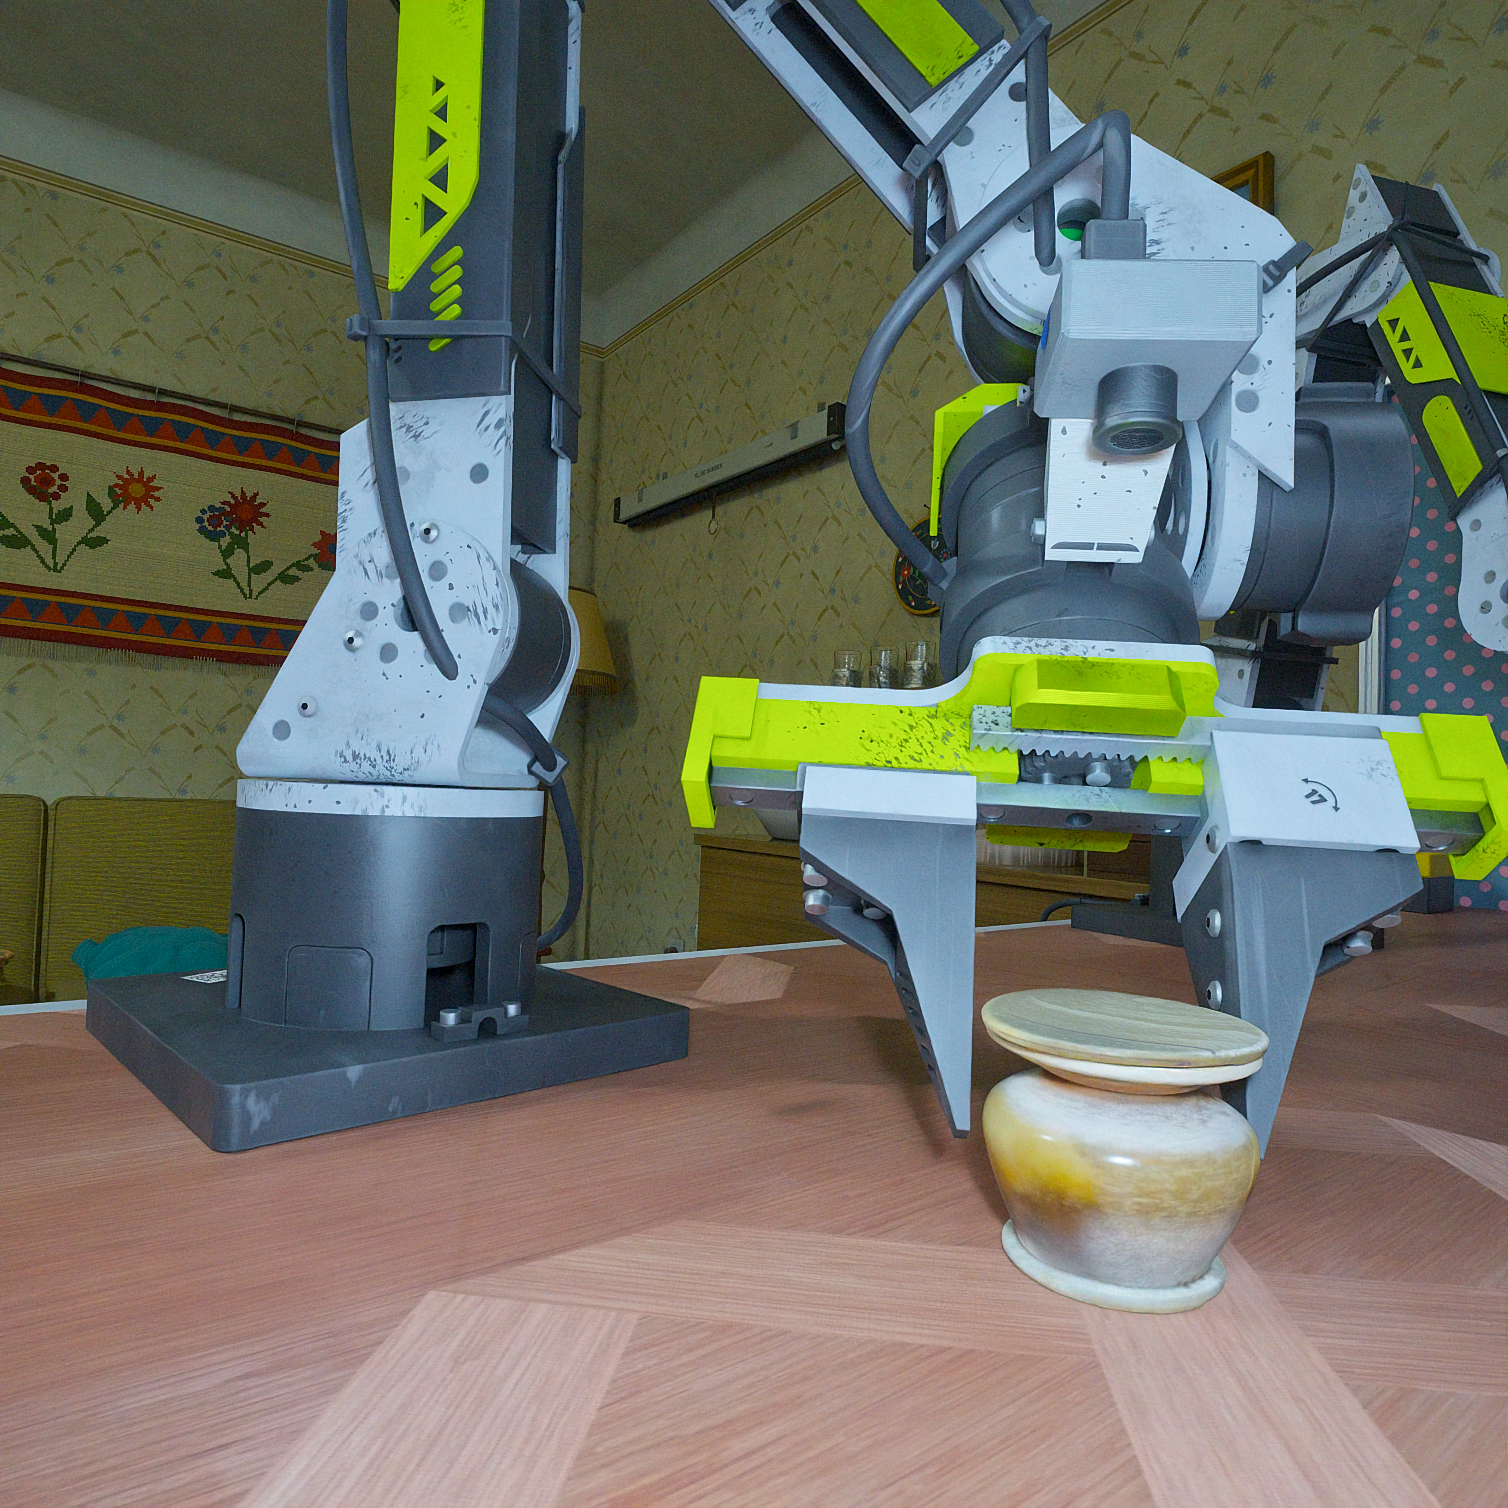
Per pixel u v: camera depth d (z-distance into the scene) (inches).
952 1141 9.81
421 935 11.00
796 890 74.75
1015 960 21.04
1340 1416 5.49
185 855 98.15
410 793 10.97
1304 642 11.15
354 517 11.69
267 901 10.94
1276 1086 7.31
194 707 113.61
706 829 116.51
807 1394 5.56
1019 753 9.60
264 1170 8.34
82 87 100.25
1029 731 8.83
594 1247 7.25
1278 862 7.93
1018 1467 5.00
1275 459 9.91
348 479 11.73
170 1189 7.86
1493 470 17.57
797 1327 6.27
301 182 116.23
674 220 121.73
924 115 10.83
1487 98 55.84
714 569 118.35
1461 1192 8.87
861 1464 4.98
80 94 101.34
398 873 10.91
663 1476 4.84
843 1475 4.90
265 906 10.95
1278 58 66.02
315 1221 7.44
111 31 92.27
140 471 110.35
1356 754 8.37
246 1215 7.48
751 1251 7.29
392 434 11.67
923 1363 5.91
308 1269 6.71
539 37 12.74
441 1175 8.43
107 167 108.55
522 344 11.70
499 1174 8.52
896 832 8.35
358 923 10.78
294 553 119.99
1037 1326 6.38
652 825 126.46
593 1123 9.91
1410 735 8.96
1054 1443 5.20
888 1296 6.71
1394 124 59.89
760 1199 8.23
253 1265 6.72
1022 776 9.37
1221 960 8.02
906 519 92.63
